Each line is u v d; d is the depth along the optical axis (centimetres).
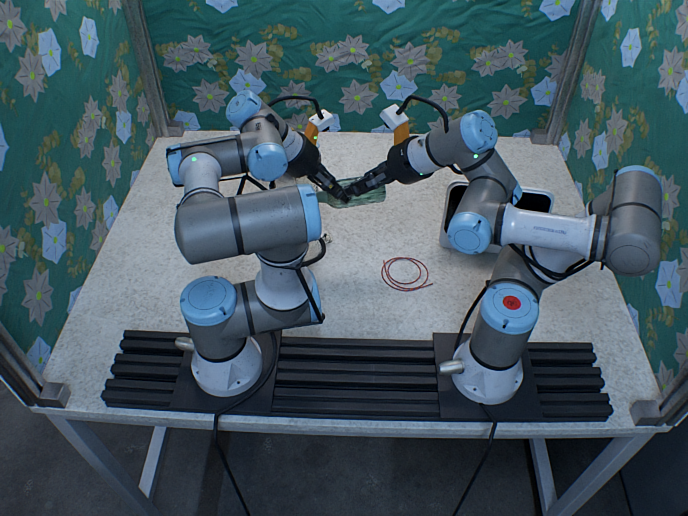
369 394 92.2
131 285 115.3
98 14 116.1
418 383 93.9
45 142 98.4
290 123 157.2
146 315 109.4
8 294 88.2
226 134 158.1
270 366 87.1
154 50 141.2
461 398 90.9
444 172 144.6
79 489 162.9
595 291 114.1
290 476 168.1
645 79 103.8
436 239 125.8
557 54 138.0
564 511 127.6
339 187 98.1
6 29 83.7
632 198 67.9
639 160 106.8
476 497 162.8
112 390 92.3
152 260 120.8
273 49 140.5
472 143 75.8
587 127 133.1
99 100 119.7
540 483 145.3
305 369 96.1
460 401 90.5
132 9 129.9
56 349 102.9
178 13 133.6
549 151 152.4
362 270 118.7
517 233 71.2
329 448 175.1
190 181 71.2
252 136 80.6
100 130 121.1
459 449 174.6
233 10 132.9
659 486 138.3
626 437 99.3
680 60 90.9
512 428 91.6
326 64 143.3
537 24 132.4
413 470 169.6
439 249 123.4
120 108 131.2
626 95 112.1
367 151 151.6
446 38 136.6
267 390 92.1
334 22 134.6
